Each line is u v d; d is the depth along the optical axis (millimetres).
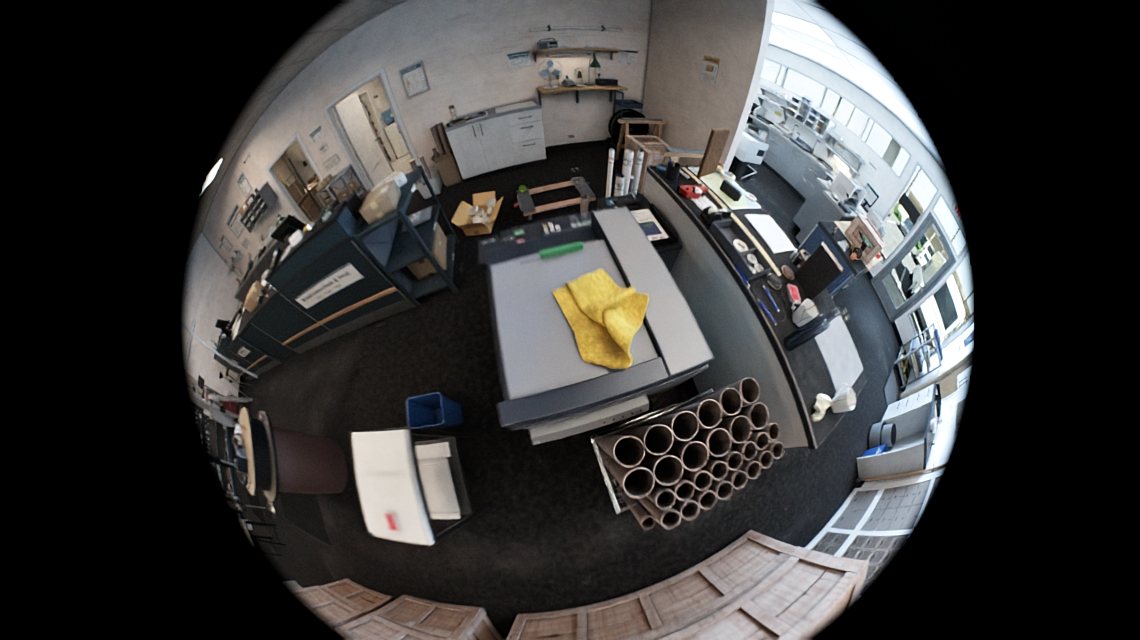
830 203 1447
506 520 1123
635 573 916
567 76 1977
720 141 991
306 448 806
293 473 551
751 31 520
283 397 1314
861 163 1353
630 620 549
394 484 632
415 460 728
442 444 1119
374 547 819
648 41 1629
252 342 968
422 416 1277
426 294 1791
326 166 1632
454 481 1027
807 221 1885
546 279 594
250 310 777
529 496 1210
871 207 1554
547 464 1311
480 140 2279
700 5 619
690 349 484
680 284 1342
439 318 1801
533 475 1276
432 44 1090
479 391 1529
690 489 473
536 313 549
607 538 1066
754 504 1055
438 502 944
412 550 902
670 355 479
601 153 3058
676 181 1150
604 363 475
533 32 1385
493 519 1120
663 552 982
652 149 2105
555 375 482
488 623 599
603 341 510
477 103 2100
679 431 644
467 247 2165
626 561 972
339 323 1589
